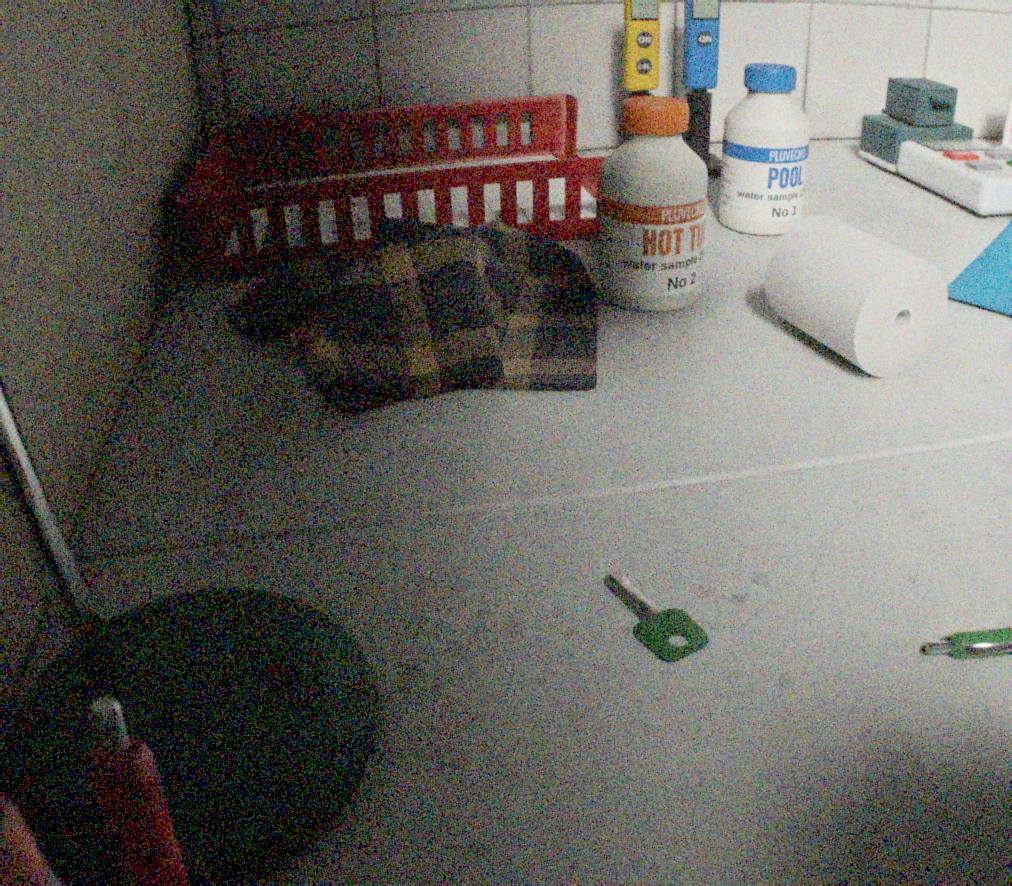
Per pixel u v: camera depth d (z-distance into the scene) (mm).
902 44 895
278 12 790
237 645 289
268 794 245
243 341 551
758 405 458
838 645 312
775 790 261
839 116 930
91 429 438
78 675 280
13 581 321
